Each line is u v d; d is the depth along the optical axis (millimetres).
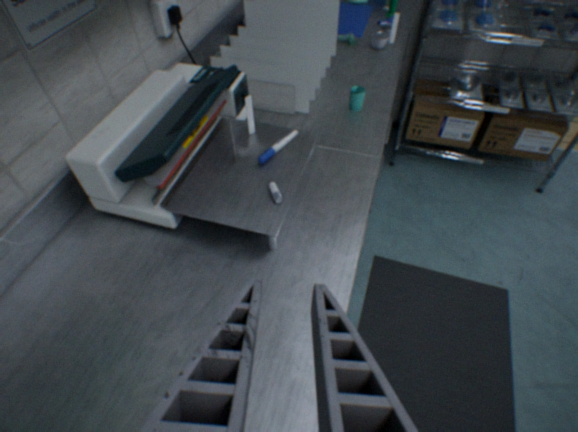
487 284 1679
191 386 96
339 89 1129
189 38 1149
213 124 936
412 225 1919
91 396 573
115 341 629
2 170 667
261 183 783
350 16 1471
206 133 910
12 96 654
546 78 2021
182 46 1122
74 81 773
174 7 967
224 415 97
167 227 791
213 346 114
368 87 1132
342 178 874
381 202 2030
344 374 107
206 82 839
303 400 561
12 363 610
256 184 781
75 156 697
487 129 1939
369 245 1844
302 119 1033
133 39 914
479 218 1938
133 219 808
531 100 1788
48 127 737
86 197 846
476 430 1304
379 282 1700
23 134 690
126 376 591
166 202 754
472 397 1374
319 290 145
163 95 834
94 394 575
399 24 1419
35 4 654
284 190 768
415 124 2044
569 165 2181
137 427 543
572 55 1905
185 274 713
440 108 1943
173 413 92
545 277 1699
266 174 801
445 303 1624
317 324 128
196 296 681
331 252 737
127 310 666
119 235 780
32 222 723
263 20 1157
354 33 1370
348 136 978
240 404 91
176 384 95
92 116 841
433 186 2099
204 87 814
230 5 1360
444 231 1888
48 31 689
